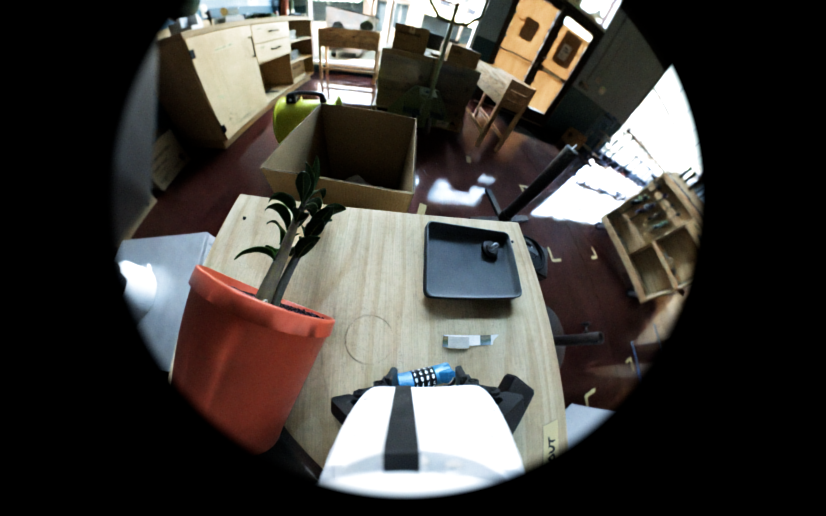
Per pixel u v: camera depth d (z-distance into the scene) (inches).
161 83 21.18
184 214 27.19
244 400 2.24
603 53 67.23
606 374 20.94
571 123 116.71
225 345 2.60
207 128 35.14
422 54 50.93
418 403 3.00
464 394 3.32
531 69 92.14
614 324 29.83
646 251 36.71
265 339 3.23
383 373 6.67
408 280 10.02
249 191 35.84
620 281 40.32
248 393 2.39
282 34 47.57
